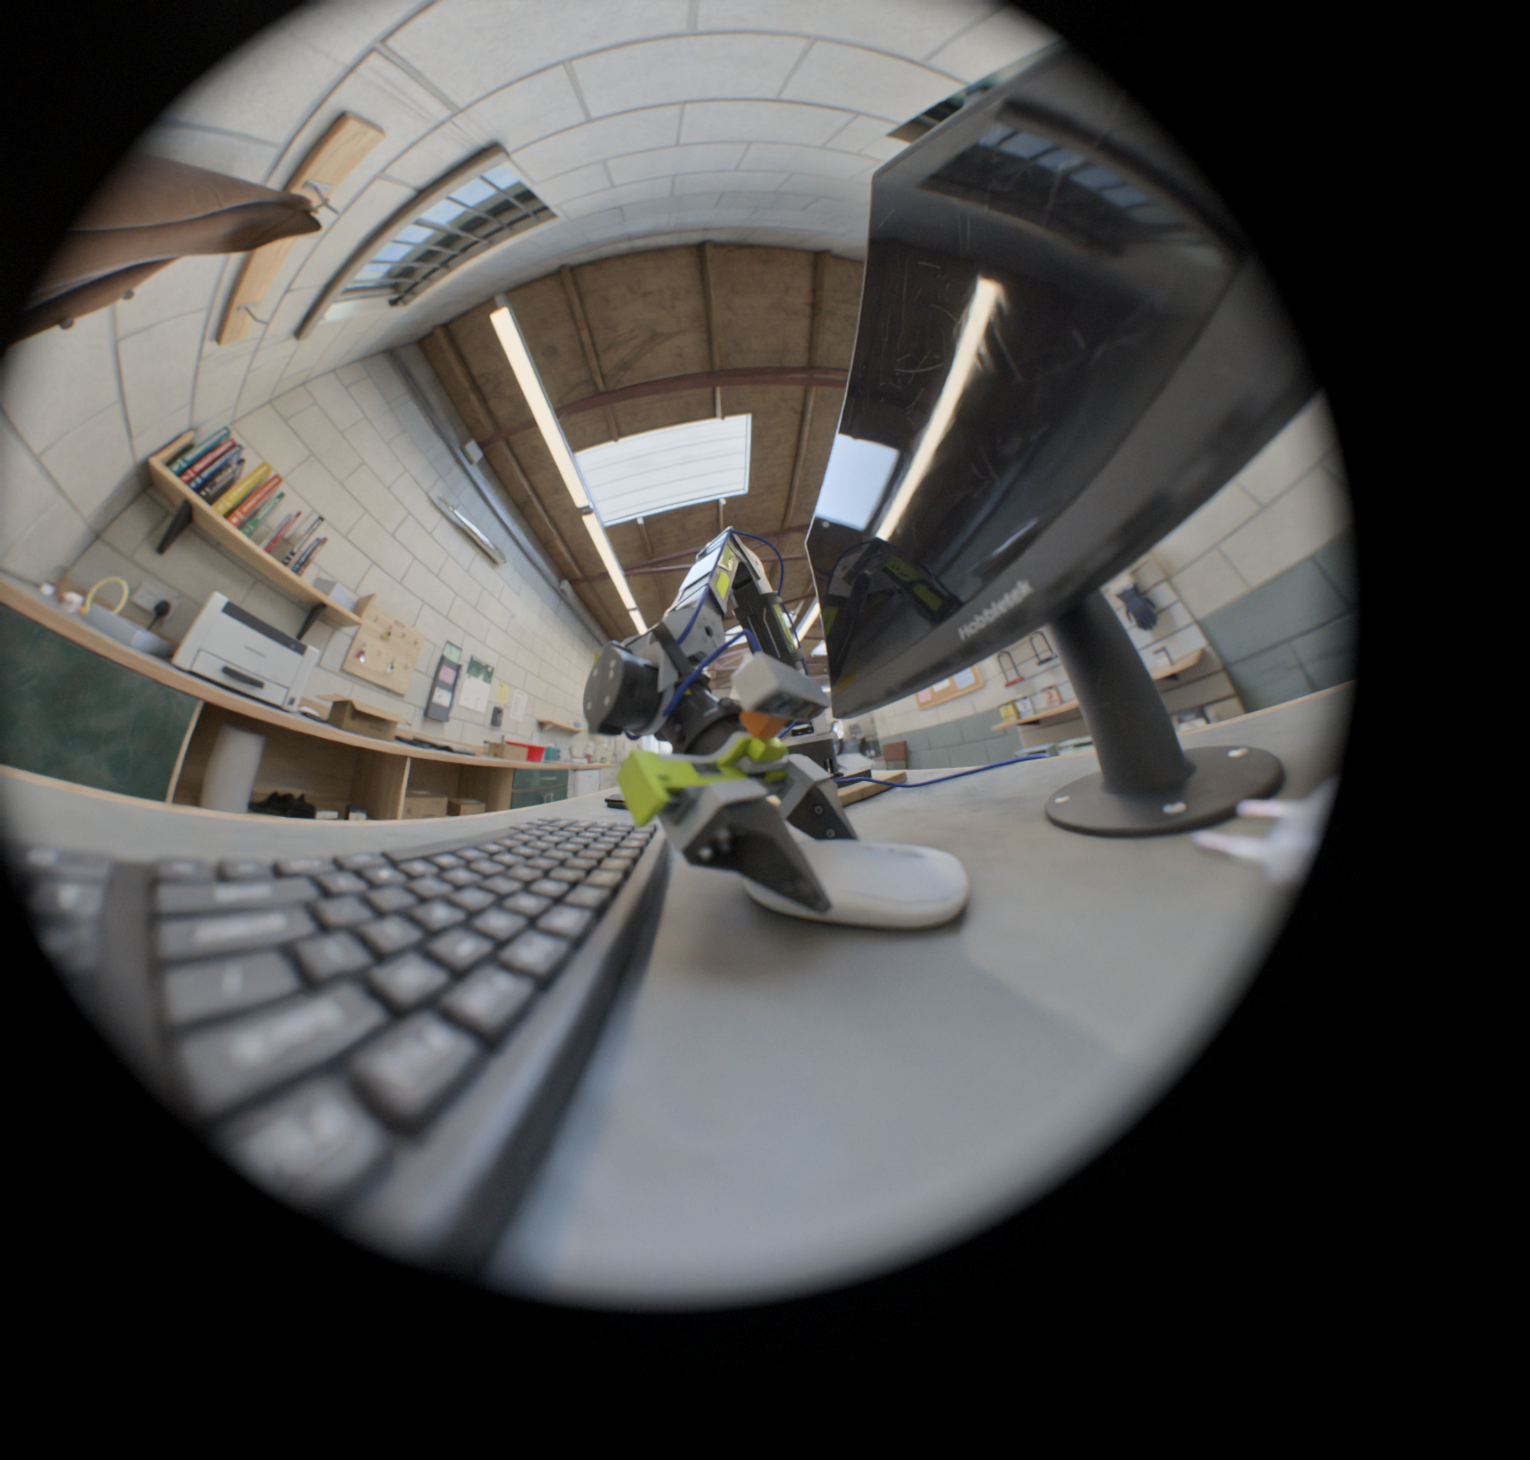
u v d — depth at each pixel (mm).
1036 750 529
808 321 1328
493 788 1375
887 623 171
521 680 2432
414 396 1124
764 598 402
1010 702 776
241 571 350
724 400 1886
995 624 71
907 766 1908
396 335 704
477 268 527
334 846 55
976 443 68
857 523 219
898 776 248
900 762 2035
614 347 1486
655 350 1552
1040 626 53
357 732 617
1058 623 57
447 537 1630
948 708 1485
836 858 78
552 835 148
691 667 231
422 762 1175
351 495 860
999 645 73
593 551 3328
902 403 116
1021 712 691
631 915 64
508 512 2397
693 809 99
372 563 1036
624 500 2858
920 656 128
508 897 61
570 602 3729
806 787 143
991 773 132
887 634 170
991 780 118
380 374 822
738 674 144
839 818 116
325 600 641
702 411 2061
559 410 1628
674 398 1929
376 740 645
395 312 497
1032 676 735
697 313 1319
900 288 68
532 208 323
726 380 1450
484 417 1601
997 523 66
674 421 2117
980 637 80
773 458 2567
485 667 1953
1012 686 877
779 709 137
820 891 63
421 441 1281
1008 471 54
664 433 2268
